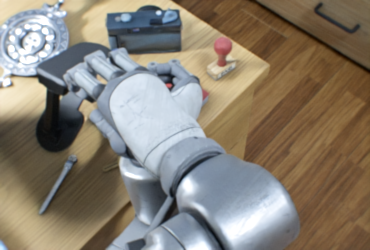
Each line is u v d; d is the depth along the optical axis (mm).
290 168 1705
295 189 1669
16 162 853
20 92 918
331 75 1882
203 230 474
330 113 1805
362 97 1837
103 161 854
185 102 754
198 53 960
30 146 867
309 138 1758
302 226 1610
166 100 581
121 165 646
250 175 501
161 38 930
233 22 1999
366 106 1820
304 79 1873
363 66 1902
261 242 480
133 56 956
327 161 1717
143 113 569
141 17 915
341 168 1705
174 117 572
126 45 937
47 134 858
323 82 1867
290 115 1801
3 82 928
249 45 1946
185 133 566
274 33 1974
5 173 843
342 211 1634
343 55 1925
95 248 881
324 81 1869
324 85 1861
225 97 914
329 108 1815
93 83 594
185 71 809
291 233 497
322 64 1905
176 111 578
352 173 1697
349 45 1845
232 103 915
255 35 1969
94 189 830
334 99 1833
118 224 897
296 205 1643
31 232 796
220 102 909
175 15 912
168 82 850
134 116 567
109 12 1007
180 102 743
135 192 634
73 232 797
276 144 1747
